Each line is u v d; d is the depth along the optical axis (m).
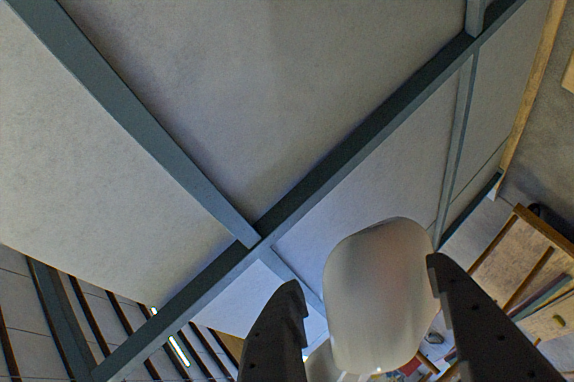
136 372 8.905
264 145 0.468
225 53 0.347
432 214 1.281
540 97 1.223
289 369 0.080
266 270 0.682
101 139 0.314
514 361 0.057
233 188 0.479
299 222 0.653
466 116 0.809
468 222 2.433
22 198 0.290
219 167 0.439
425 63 0.610
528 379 0.052
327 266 0.090
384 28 0.480
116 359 0.499
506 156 1.558
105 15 0.252
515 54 0.914
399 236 0.096
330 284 0.086
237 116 0.409
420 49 0.572
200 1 0.297
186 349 12.305
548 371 0.052
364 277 0.082
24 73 0.235
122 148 0.335
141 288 0.475
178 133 0.369
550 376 0.051
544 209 1.639
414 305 0.089
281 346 0.085
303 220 0.658
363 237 0.090
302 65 0.425
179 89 0.339
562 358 2.550
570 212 1.482
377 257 0.084
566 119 1.181
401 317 0.082
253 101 0.411
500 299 2.334
